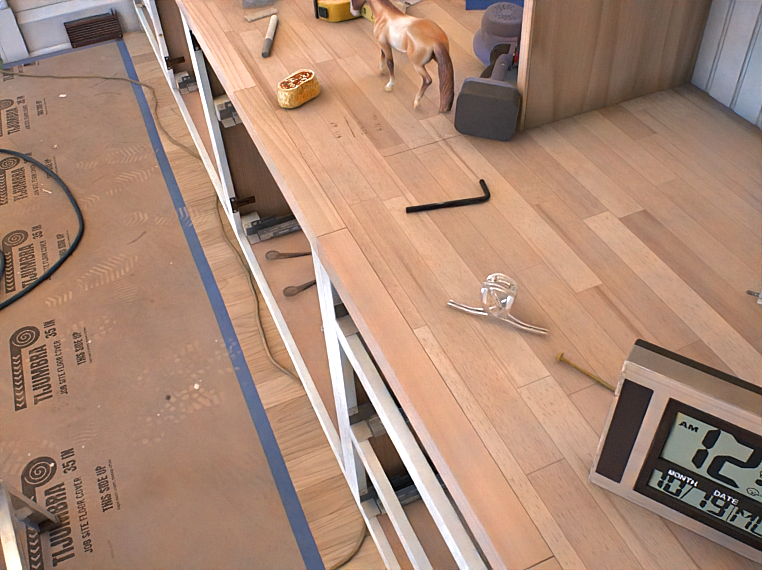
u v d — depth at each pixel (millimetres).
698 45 1036
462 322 757
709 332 731
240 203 1980
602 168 936
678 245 826
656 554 571
